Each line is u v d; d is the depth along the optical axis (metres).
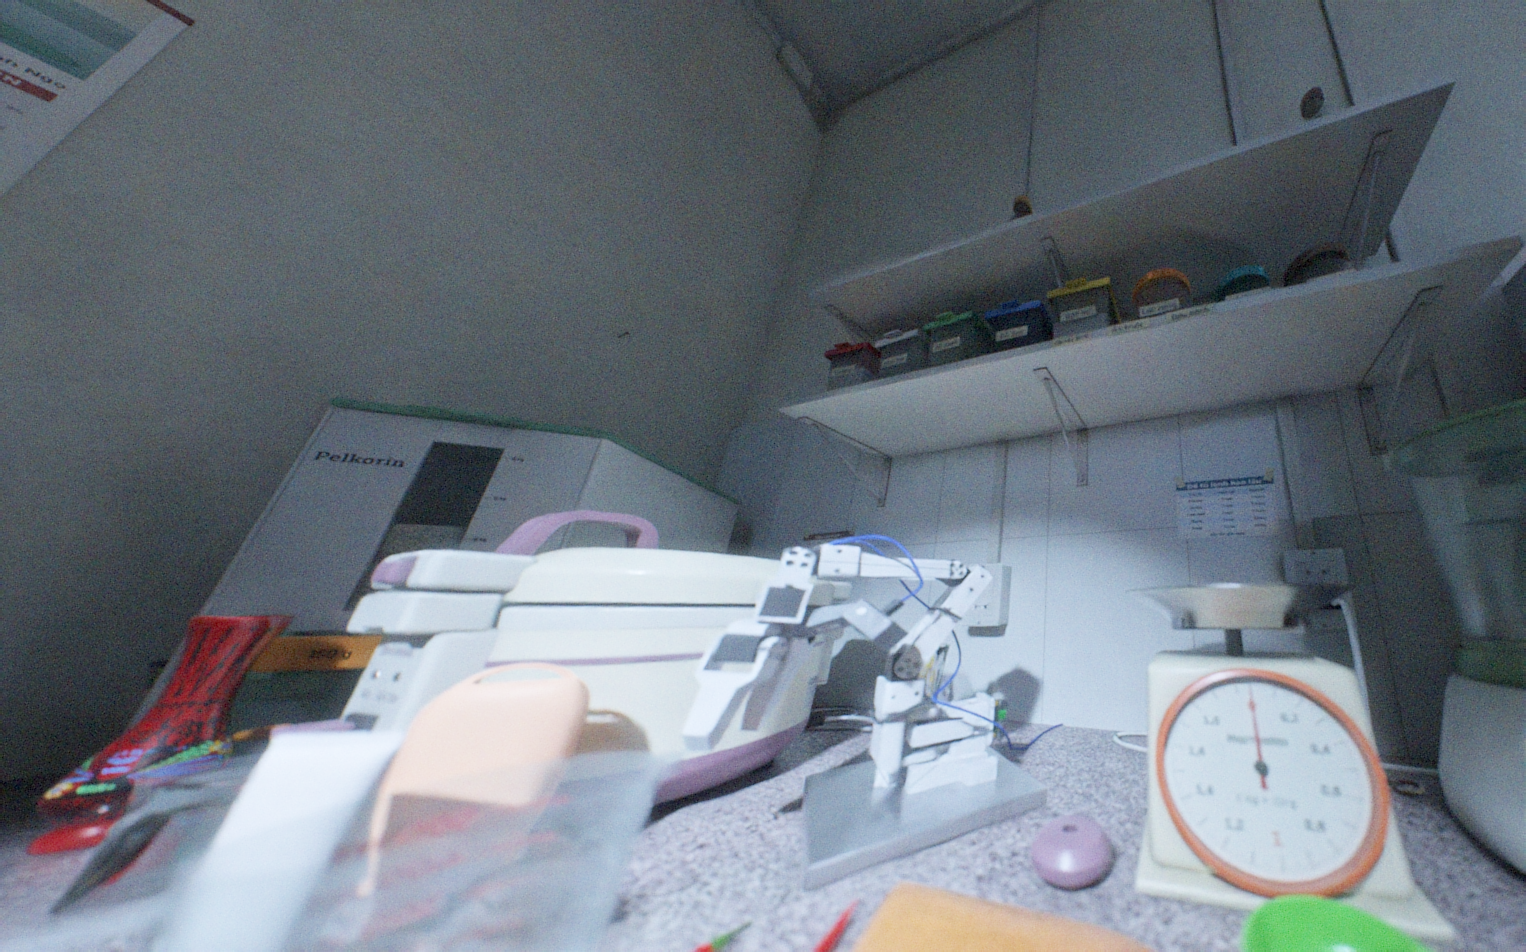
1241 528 0.584
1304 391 0.596
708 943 0.193
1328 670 0.282
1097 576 0.634
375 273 0.612
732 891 0.238
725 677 0.275
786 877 0.251
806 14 1.238
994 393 0.599
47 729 0.421
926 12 1.235
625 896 0.234
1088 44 1.062
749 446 1.020
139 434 0.468
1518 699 0.260
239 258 0.525
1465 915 0.218
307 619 0.405
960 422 0.691
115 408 0.458
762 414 1.062
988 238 0.605
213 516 0.499
